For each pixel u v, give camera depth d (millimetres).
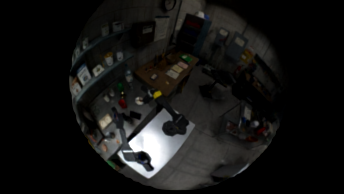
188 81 2600
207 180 661
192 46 1892
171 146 764
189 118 1818
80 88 316
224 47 2516
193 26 1509
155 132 839
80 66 278
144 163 481
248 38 1820
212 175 734
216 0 1593
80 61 308
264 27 1131
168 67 1456
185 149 1304
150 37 1014
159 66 1388
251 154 1031
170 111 591
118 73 934
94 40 356
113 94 838
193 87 2486
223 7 1657
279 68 1322
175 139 835
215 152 1296
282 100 1216
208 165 1044
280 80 1420
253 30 1535
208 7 1914
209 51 2914
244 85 2196
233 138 1373
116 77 928
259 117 1144
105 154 297
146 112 863
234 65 2654
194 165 1046
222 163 1051
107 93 832
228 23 1940
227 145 1428
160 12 922
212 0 1660
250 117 1112
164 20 1108
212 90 2595
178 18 1368
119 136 571
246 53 2138
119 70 927
